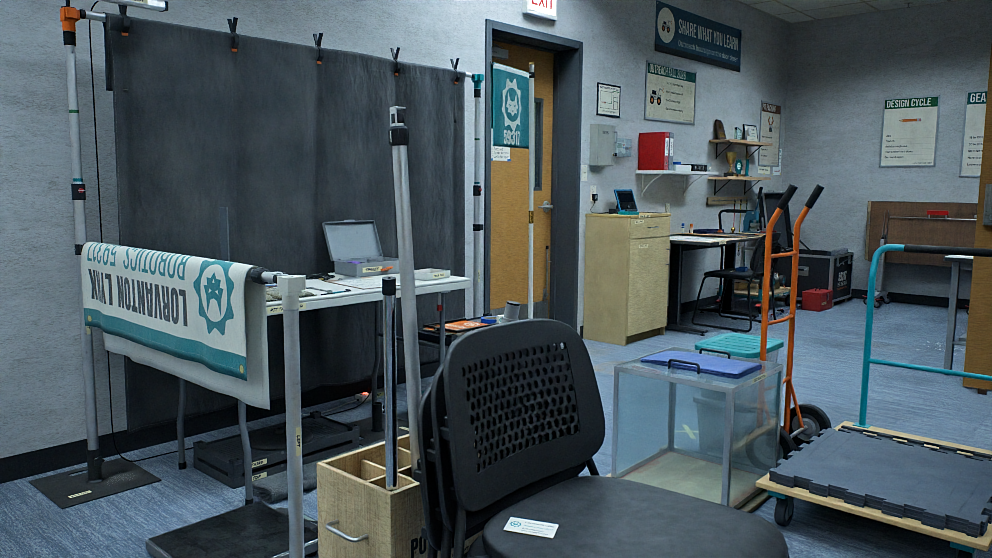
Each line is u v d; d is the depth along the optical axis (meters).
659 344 5.554
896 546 2.467
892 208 7.333
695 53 6.628
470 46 4.599
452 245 4.301
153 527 2.565
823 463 2.630
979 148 7.051
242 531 2.418
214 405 3.295
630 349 5.378
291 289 1.883
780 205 3.001
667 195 6.507
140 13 3.158
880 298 7.693
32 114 2.896
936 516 2.228
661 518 1.387
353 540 1.523
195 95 3.097
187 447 3.337
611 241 5.494
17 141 2.867
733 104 7.287
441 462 1.329
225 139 3.212
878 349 5.437
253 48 3.263
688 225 6.830
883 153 7.605
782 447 3.016
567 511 1.419
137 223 2.993
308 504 2.756
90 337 2.874
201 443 3.073
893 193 7.580
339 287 3.095
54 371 3.032
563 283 5.652
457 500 1.328
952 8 7.108
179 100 3.042
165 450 3.298
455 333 3.731
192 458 3.205
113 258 2.576
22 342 2.938
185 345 2.264
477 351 1.418
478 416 1.390
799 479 2.512
